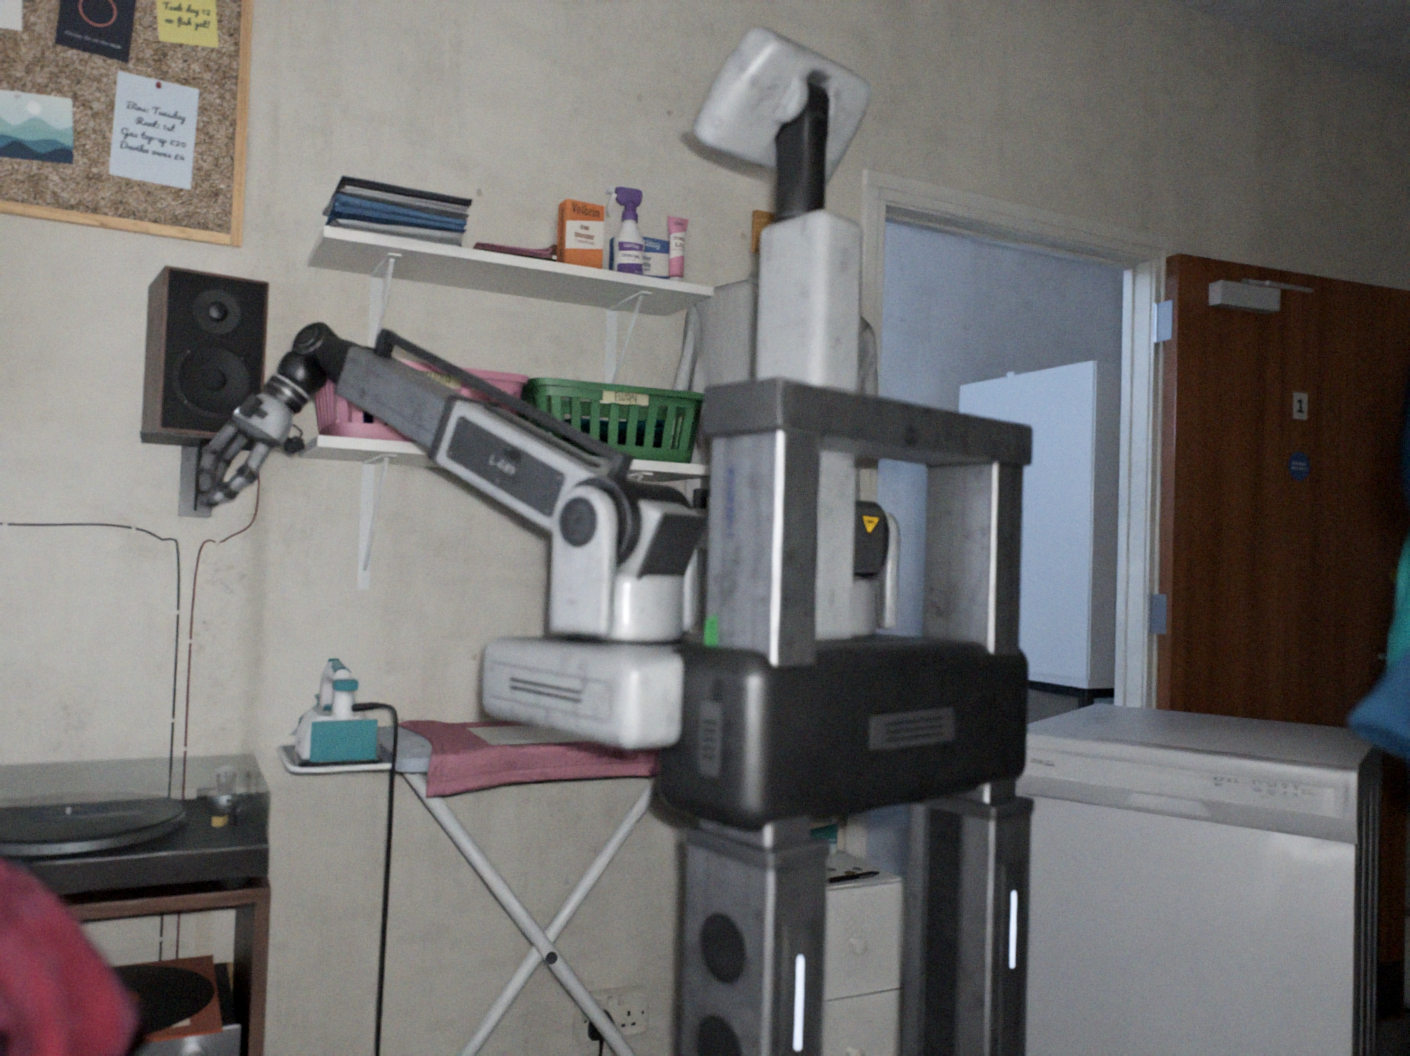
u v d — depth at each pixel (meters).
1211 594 2.809
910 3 2.546
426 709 2.036
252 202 1.887
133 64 1.800
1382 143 3.316
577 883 1.986
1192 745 2.107
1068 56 2.760
